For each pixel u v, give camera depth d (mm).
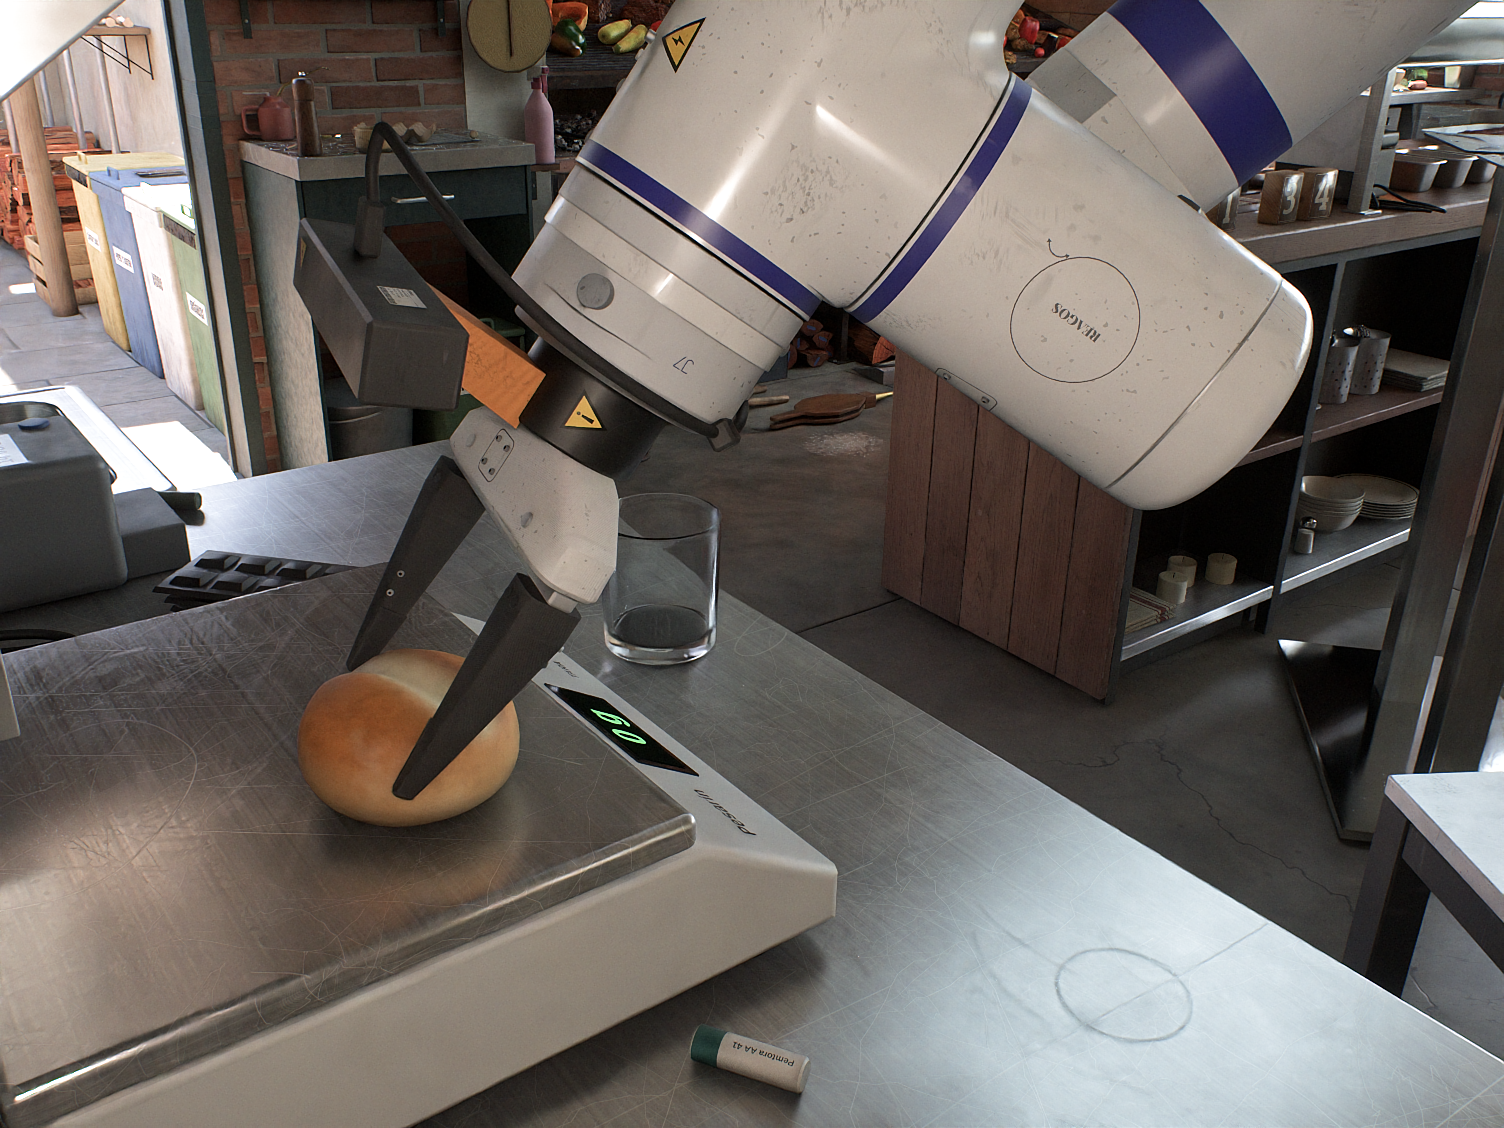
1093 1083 540
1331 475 3363
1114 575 2488
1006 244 435
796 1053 533
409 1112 490
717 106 424
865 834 692
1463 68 5643
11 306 5387
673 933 544
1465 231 2842
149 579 957
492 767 501
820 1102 528
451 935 460
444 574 975
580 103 4960
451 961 479
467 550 1016
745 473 3776
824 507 3548
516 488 472
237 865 482
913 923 628
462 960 481
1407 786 917
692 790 614
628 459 478
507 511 471
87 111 6315
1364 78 553
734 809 616
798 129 424
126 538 944
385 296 404
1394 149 2703
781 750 765
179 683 601
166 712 578
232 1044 437
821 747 769
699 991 584
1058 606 2622
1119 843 689
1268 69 538
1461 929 2017
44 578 905
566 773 541
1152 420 455
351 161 3055
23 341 4903
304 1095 458
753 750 764
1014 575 2701
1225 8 536
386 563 725
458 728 461
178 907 460
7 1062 394
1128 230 441
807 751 764
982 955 609
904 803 719
